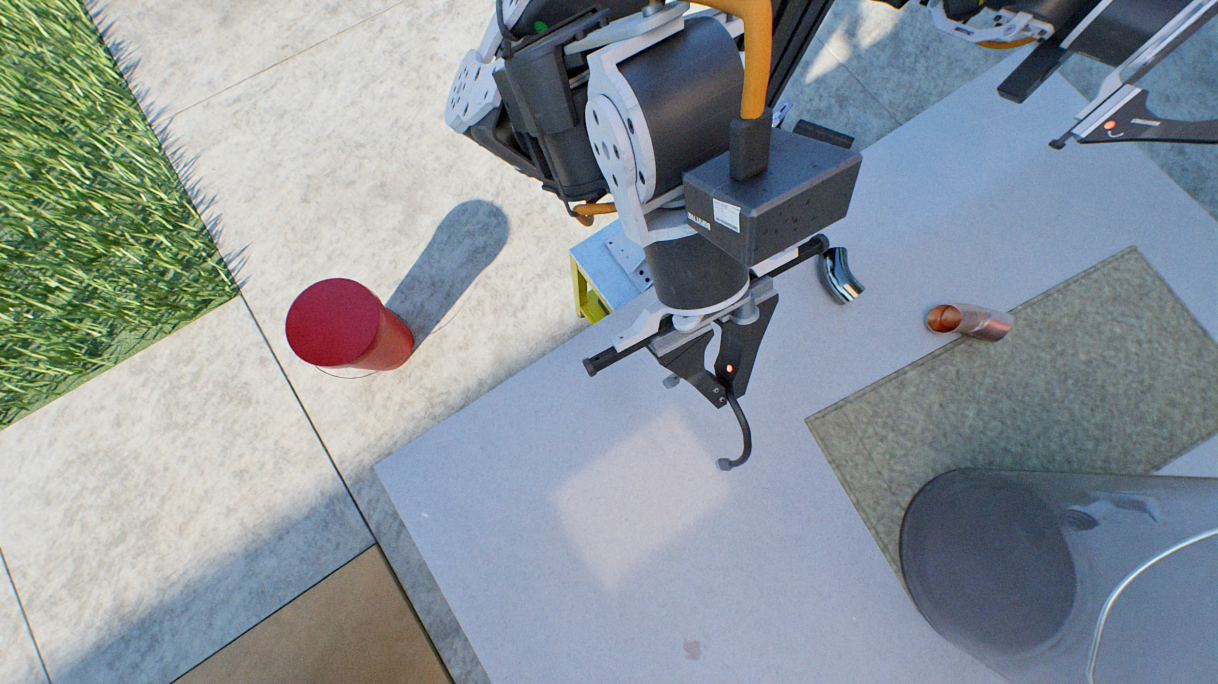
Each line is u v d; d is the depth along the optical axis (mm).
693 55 134
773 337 543
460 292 1352
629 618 471
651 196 164
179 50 1531
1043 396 528
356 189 1424
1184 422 524
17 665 1112
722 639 468
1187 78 1576
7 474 1213
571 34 167
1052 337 545
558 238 1397
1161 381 535
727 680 460
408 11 1585
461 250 1383
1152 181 601
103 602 1147
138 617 1140
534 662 460
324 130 1470
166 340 1303
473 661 1131
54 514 1192
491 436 511
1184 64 1589
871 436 514
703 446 512
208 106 1483
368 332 1024
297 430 1252
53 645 1123
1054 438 517
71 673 1110
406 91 1510
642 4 227
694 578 481
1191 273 572
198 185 1418
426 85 1516
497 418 516
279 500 1209
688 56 134
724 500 500
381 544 1189
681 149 146
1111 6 305
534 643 464
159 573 1164
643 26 130
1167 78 1574
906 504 498
